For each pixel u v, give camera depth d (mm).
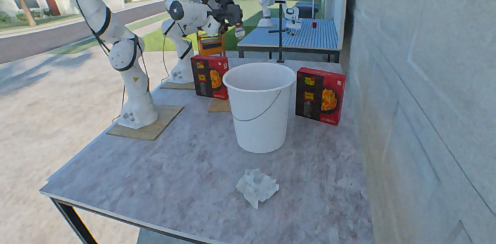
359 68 1967
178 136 1064
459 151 528
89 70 4915
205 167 891
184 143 1019
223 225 681
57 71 5075
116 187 811
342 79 970
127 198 768
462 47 545
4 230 1640
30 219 1713
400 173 899
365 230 638
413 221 740
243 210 724
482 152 452
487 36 465
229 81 942
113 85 4033
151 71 4490
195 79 1351
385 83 1224
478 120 472
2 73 5223
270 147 936
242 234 655
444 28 632
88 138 2664
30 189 1986
